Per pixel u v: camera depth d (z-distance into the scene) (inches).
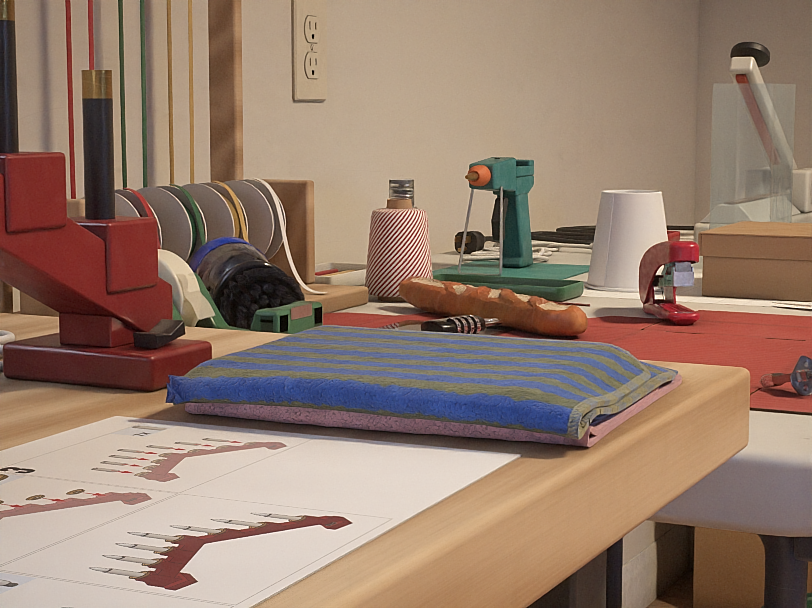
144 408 25.02
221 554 16.83
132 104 58.50
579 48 99.04
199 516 18.38
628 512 23.03
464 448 22.11
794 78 118.69
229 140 58.22
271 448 22.00
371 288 57.66
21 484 19.92
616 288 60.53
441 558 17.35
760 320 52.09
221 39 57.89
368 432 23.18
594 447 22.17
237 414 24.02
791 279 57.63
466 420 22.12
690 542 126.00
